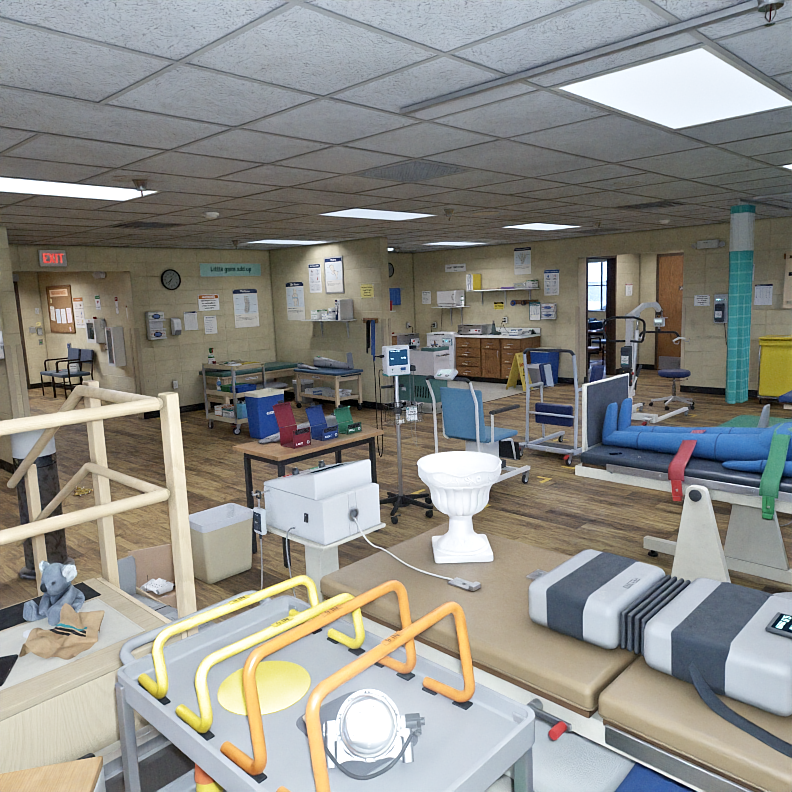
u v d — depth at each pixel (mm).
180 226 6997
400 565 2323
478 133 3314
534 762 1966
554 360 11438
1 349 6560
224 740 1299
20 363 6672
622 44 2143
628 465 3431
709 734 1414
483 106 2829
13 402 6652
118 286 11295
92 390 2442
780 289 9126
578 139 3575
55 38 1961
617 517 4892
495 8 1860
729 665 1503
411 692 1424
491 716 1336
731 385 6941
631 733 1529
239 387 8344
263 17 1846
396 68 2315
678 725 1448
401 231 8632
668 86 2683
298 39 2022
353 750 1156
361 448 7362
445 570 2267
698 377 10015
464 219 7465
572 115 3061
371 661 1141
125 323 11303
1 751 1865
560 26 2013
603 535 4555
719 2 1897
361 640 1567
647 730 1487
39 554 3254
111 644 2177
